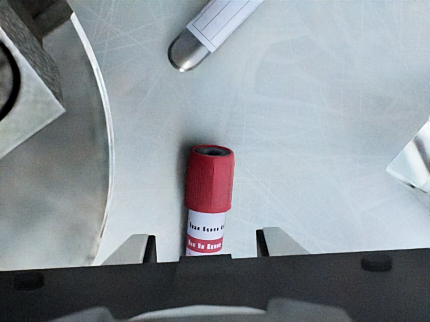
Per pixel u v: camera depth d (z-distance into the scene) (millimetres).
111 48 280
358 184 312
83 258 231
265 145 301
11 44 137
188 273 145
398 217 320
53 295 151
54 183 224
